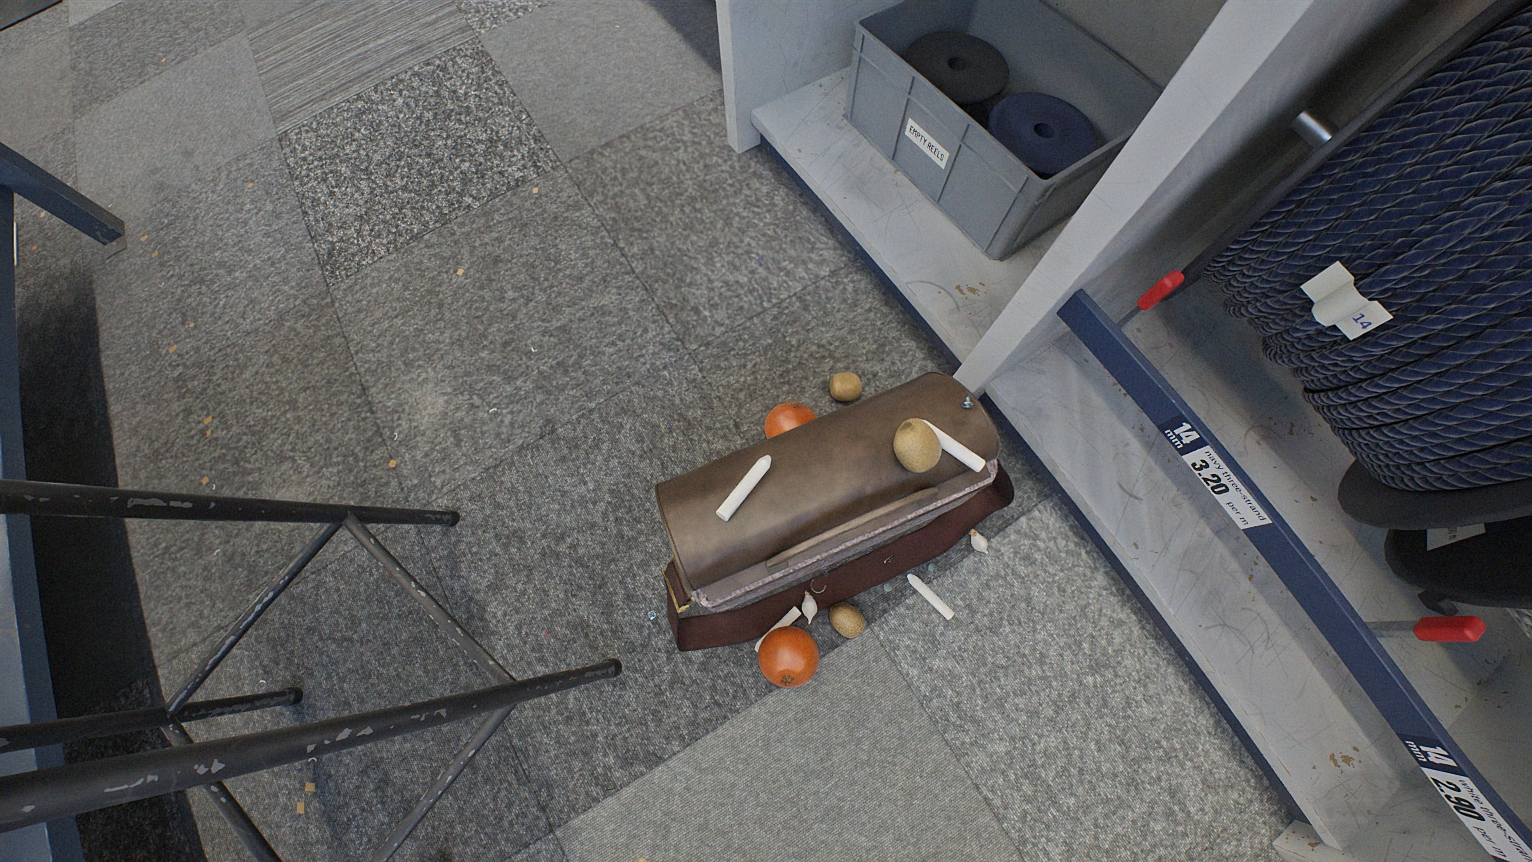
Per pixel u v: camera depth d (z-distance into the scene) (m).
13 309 0.755
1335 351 0.406
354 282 0.945
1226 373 0.737
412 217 0.988
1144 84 0.709
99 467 0.846
